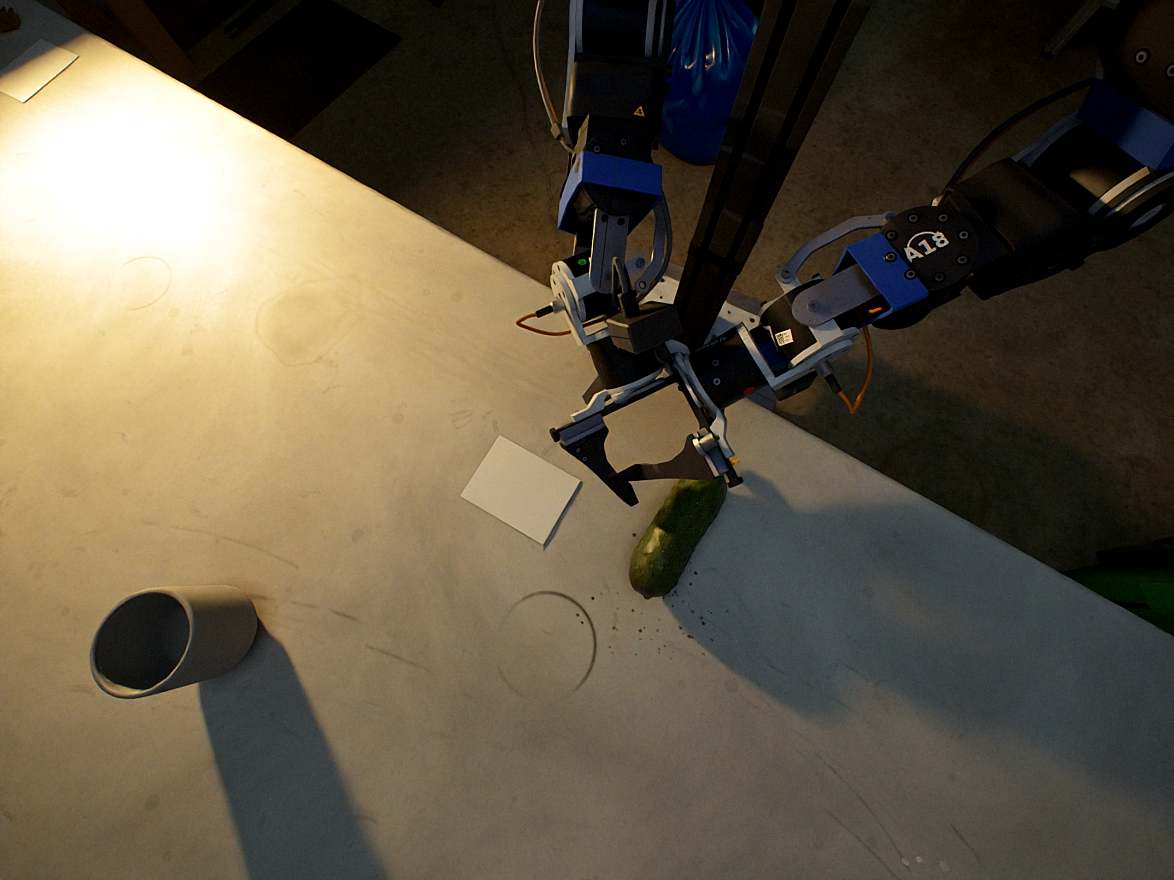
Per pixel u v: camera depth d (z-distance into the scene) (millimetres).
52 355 546
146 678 395
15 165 629
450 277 578
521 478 502
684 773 424
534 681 446
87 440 516
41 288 573
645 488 501
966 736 433
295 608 465
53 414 525
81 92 668
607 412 436
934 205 370
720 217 476
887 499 498
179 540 484
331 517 491
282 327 557
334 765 425
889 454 1272
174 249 590
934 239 330
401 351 548
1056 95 346
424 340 552
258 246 591
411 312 564
